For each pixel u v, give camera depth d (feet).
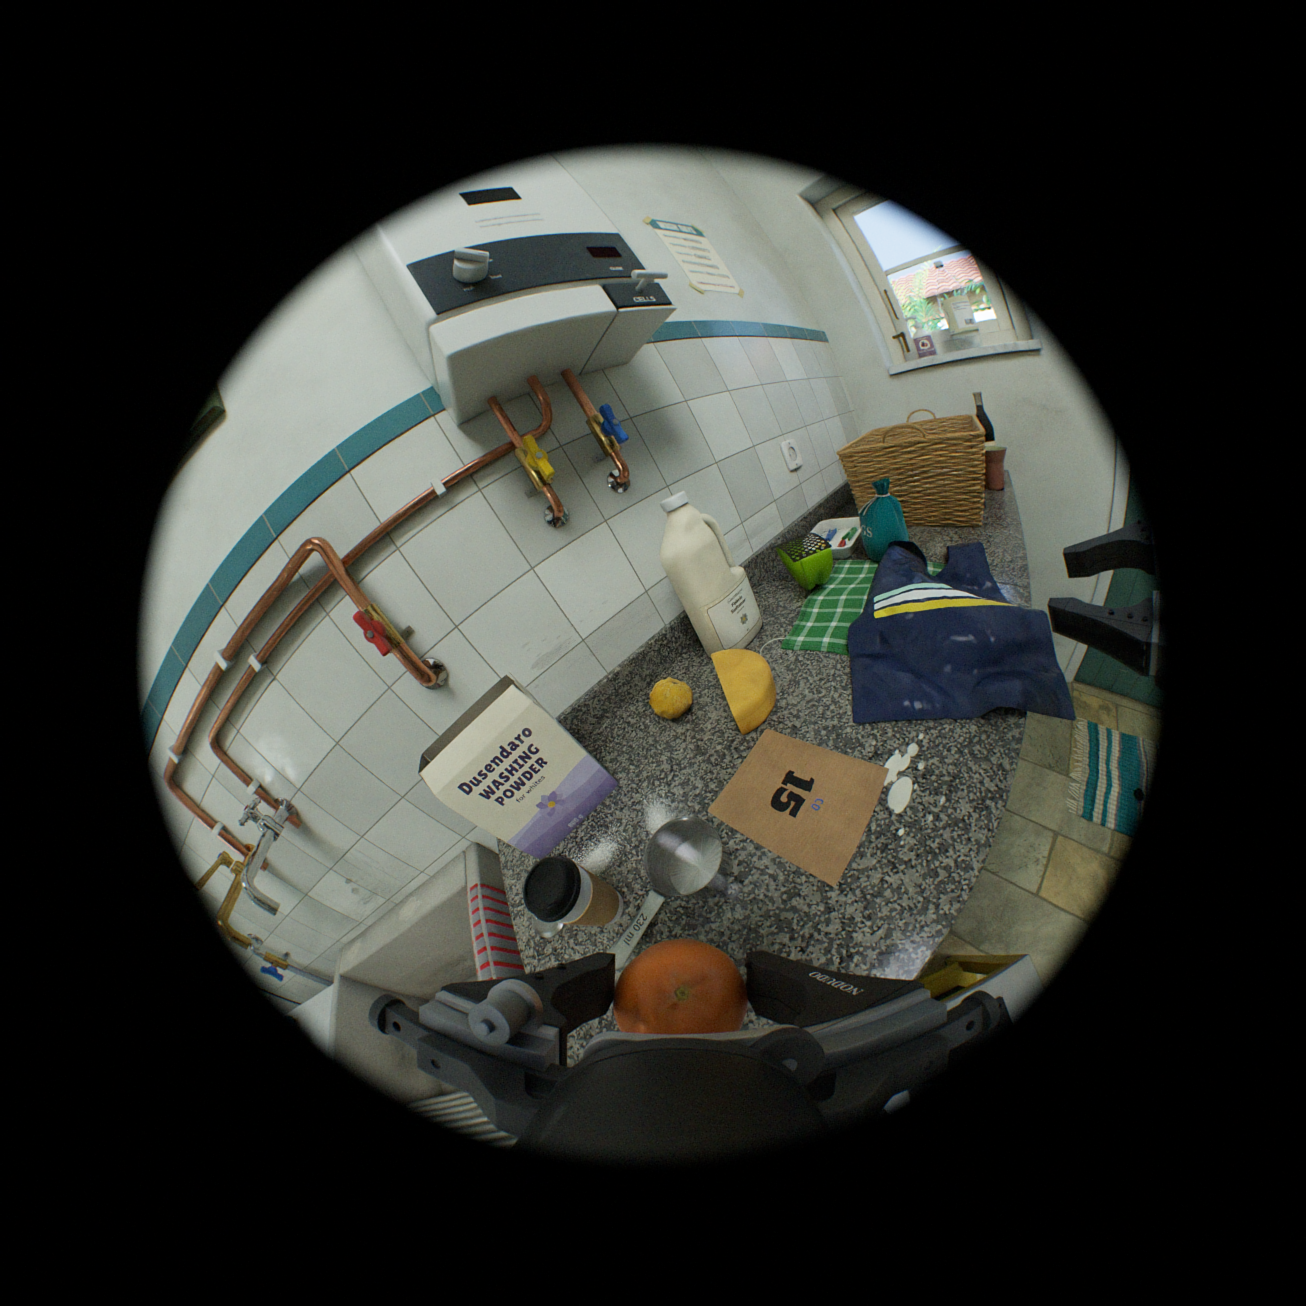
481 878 1.296
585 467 1.399
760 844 0.830
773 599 1.948
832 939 0.501
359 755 1.101
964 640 0.802
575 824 1.235
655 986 0.262
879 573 1.286
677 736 1.420
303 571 0.797
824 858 0.690
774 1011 0.207
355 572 0.953
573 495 1.414
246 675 0.649
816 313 1.914
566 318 0.675
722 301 1.436
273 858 0.752
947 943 1.227
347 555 0.877
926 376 1.635
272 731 0.790
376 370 0.693
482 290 0.482
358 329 0.527
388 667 1.134
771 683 1.209
